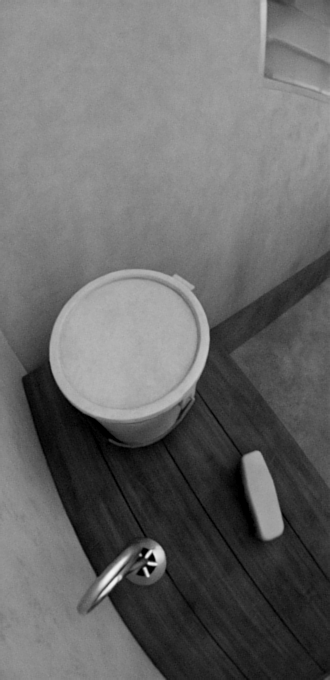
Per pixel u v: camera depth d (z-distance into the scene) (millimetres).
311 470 523
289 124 750
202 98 553
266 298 1507
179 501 512
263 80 581
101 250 706
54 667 123
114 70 407
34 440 551
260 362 1630
